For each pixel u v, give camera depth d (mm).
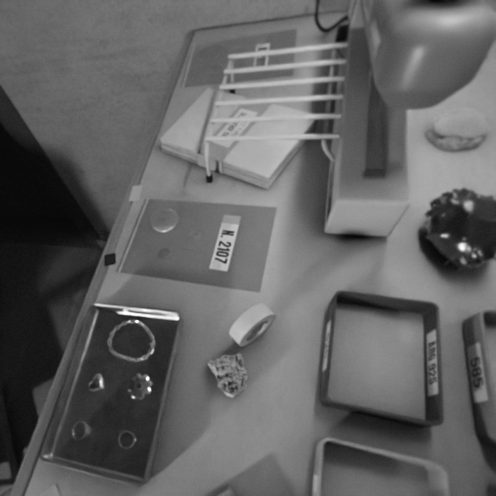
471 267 351
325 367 338
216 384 374
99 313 443
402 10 261
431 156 443
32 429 1352
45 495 362
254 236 447
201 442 352
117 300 450
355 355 351
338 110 457
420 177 433
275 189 475
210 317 411
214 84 608
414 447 311
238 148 494
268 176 459
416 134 464
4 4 755
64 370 422
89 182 1247
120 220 513
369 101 414
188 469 343
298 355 369
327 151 413
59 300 1603
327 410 339
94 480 358
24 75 903
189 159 534
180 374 388
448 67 241
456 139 431
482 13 225
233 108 535
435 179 427
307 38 606
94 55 807
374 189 360
